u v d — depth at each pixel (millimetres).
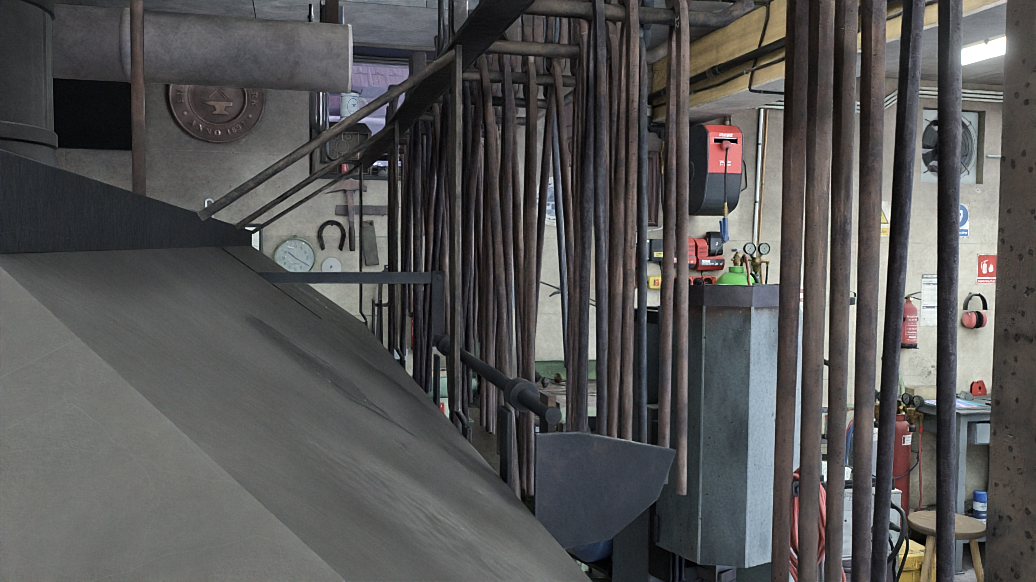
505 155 1169
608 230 1066
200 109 3945
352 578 219
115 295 352
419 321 1552
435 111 1533
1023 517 200
